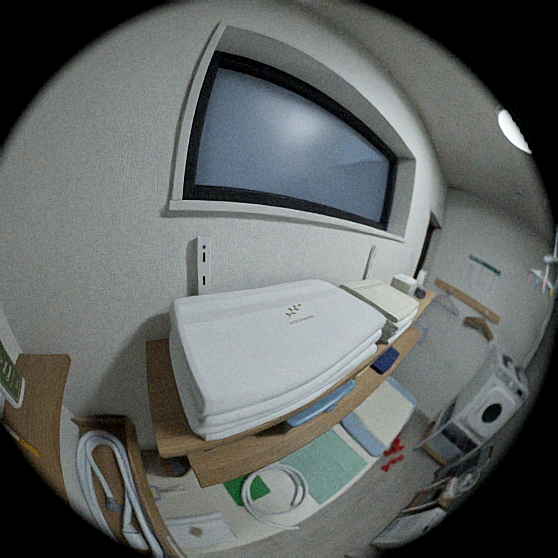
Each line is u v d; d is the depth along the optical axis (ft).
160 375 0.730
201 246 0.871
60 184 0.374
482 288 2.751
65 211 0.451
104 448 0.711
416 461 2.481
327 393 0.792
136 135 0.499
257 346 0.621
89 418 0.815
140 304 0.861
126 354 0.914
